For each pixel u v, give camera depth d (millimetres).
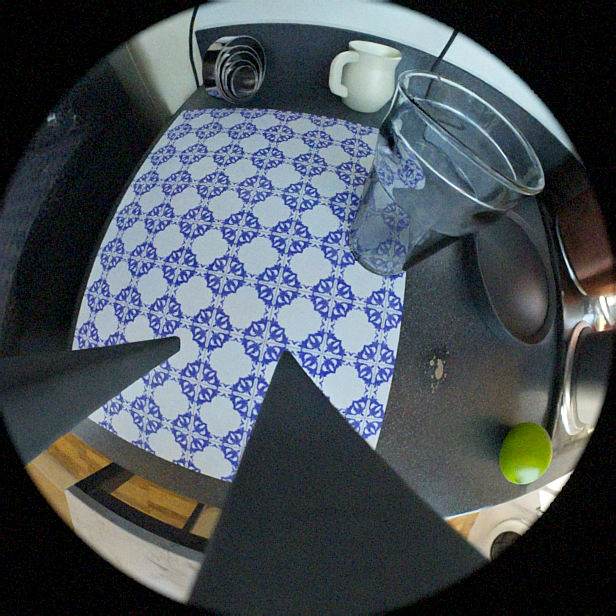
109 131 216
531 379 184
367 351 185
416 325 191
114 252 193
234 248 197
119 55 136
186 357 178
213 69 164
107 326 179
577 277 194
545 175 236
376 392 179
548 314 183
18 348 152
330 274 196
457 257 206
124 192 208
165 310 185
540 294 188
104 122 197
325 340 185
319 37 175
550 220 227
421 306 194
